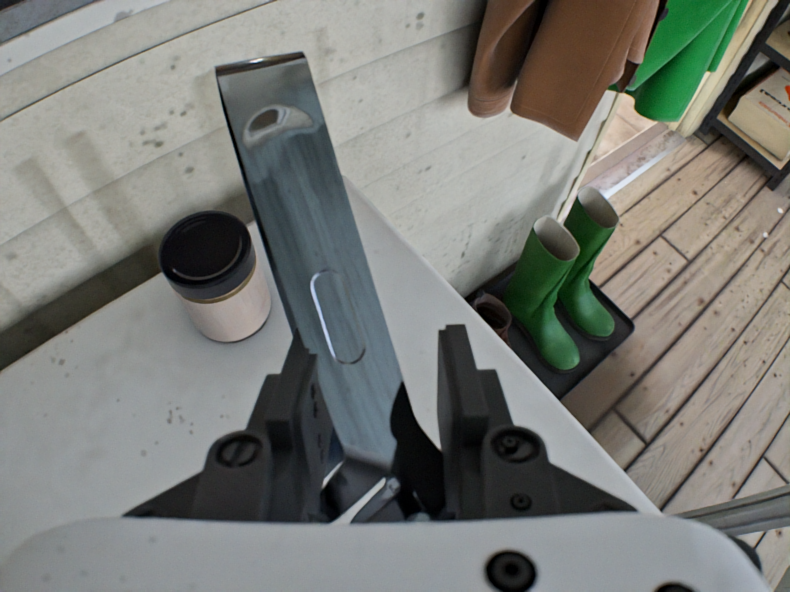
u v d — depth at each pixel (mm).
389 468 115
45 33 300
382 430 117
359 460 114
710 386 1359
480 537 56
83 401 387
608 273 1533
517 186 1092
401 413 119
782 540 1135
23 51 298
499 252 1362
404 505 113
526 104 568
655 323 1453
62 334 416
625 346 1407
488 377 120
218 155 498
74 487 351
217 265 352
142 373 405
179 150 463
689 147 1882
